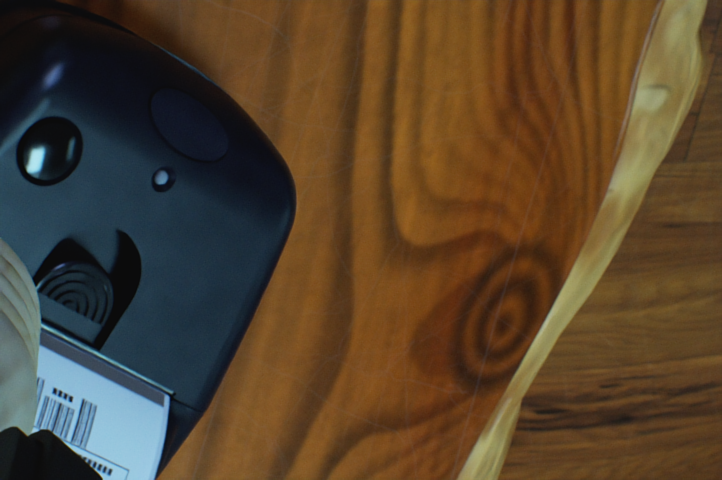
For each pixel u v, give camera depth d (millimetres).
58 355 428
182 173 431
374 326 528
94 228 434
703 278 1747
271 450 532
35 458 144
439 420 556
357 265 515
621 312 1719
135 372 444
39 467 143
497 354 554
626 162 544
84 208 421
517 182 527
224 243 444
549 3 503
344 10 475
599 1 510
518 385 568
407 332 534
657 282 1722
